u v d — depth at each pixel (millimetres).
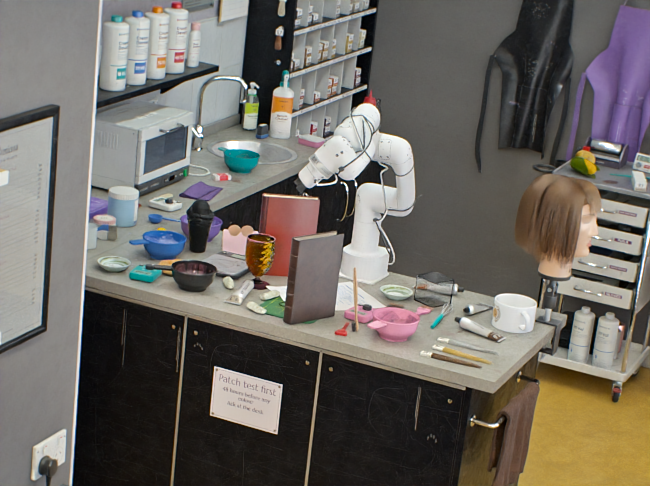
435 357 4541
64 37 3227
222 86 6537
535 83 7091
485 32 7165
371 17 7279
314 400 4666
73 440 3639
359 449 4650
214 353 4753
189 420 4849
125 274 4898
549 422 6581
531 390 4757
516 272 7407
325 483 4724
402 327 4592
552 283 4866
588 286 6781
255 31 6593
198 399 4817
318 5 6769
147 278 4845
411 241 7567
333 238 4651
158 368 4843
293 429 4718
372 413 4603
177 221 5368
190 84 6291
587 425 6595
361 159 4674
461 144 7346
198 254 5143
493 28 7146
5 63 3067
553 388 6921
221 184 5887
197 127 6247
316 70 6854
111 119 5605
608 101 7015
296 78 6745
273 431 4745
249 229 5187
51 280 3396
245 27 6598
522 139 7172
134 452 4957
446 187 7429
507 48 7124
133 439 4946
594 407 6778
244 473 4823
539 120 7155
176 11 5749
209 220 5118
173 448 4899
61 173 3334
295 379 4671
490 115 7257
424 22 7261
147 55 5678
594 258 6738
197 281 4789
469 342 4688
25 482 3493
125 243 5163
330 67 7119
